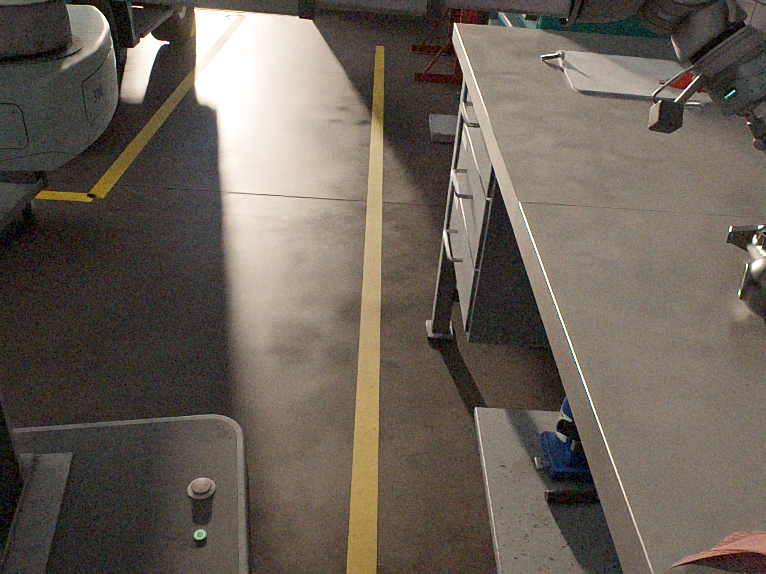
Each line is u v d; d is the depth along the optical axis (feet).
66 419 5.659
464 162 5.537
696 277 2.438
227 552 3.696
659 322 2.185
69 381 6.039
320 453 5.541
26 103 2.184
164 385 6.080
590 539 4.340
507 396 6.273
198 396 5.993
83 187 9.181
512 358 6.745
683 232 2.727
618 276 2.406
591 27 5.857
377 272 7.898
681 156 3.430
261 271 7.750
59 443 4.251
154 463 4.171
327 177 9.986
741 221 2.849
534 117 3.774
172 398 5.950
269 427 5.742
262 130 11.357
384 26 18.214
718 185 3.152
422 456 5.590
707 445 1.737
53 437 4.288
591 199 2.928
